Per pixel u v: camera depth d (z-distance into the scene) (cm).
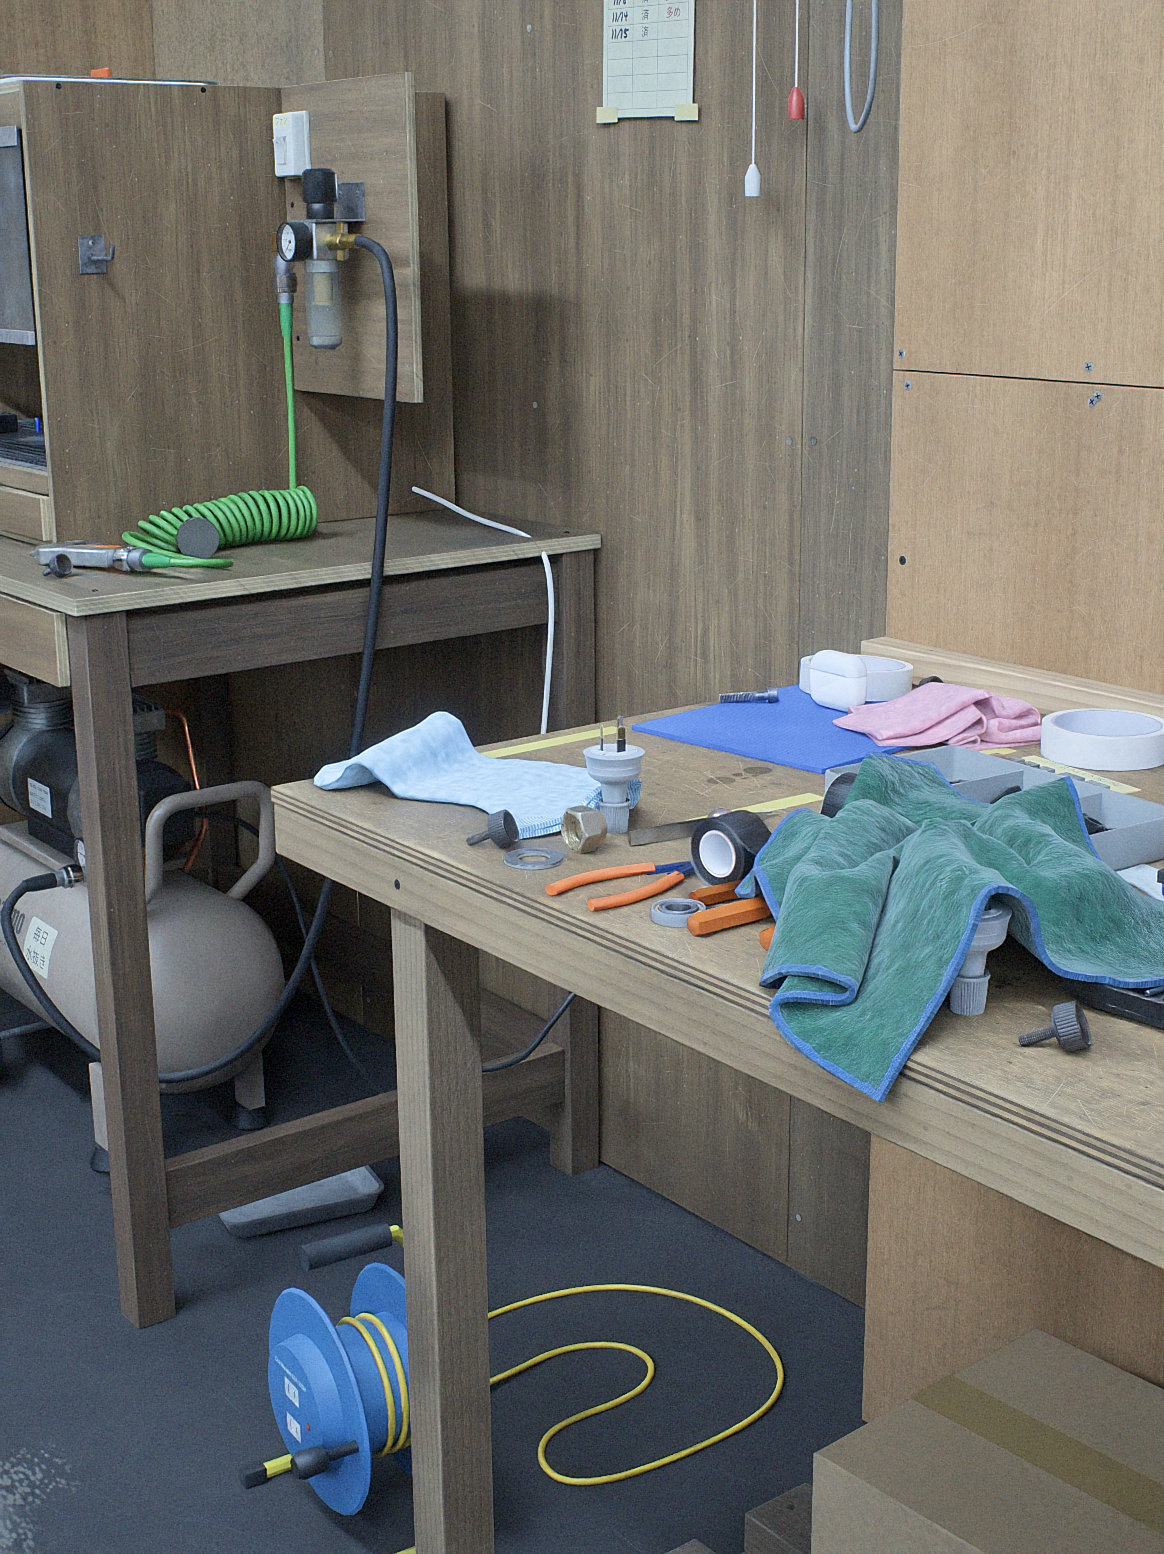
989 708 155.7
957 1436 146.9
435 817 136.1
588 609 235.2
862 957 101.3
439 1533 144.0
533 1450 195.4
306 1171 228.0
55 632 201.0
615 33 216.3
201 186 225.4
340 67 261.1
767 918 115.7
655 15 210.8
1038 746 152.7
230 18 281.3
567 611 233.4
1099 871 106.1
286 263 225.7
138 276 223.0
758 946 111.2
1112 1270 170.4
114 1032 208.8
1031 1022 100.2
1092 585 160.2
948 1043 97.8
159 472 229.3
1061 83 154.4
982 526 168.3
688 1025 109.9
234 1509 186.7
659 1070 242.1
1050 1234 175.5
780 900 109.8
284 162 226.0
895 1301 193.0
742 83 203.0
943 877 99.6
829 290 198.2
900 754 150.8
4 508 231.3
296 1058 288.7
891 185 189.5
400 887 132.0
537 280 235.4
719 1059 108.2
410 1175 138.6
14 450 250.3
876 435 196.5
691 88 208.3
